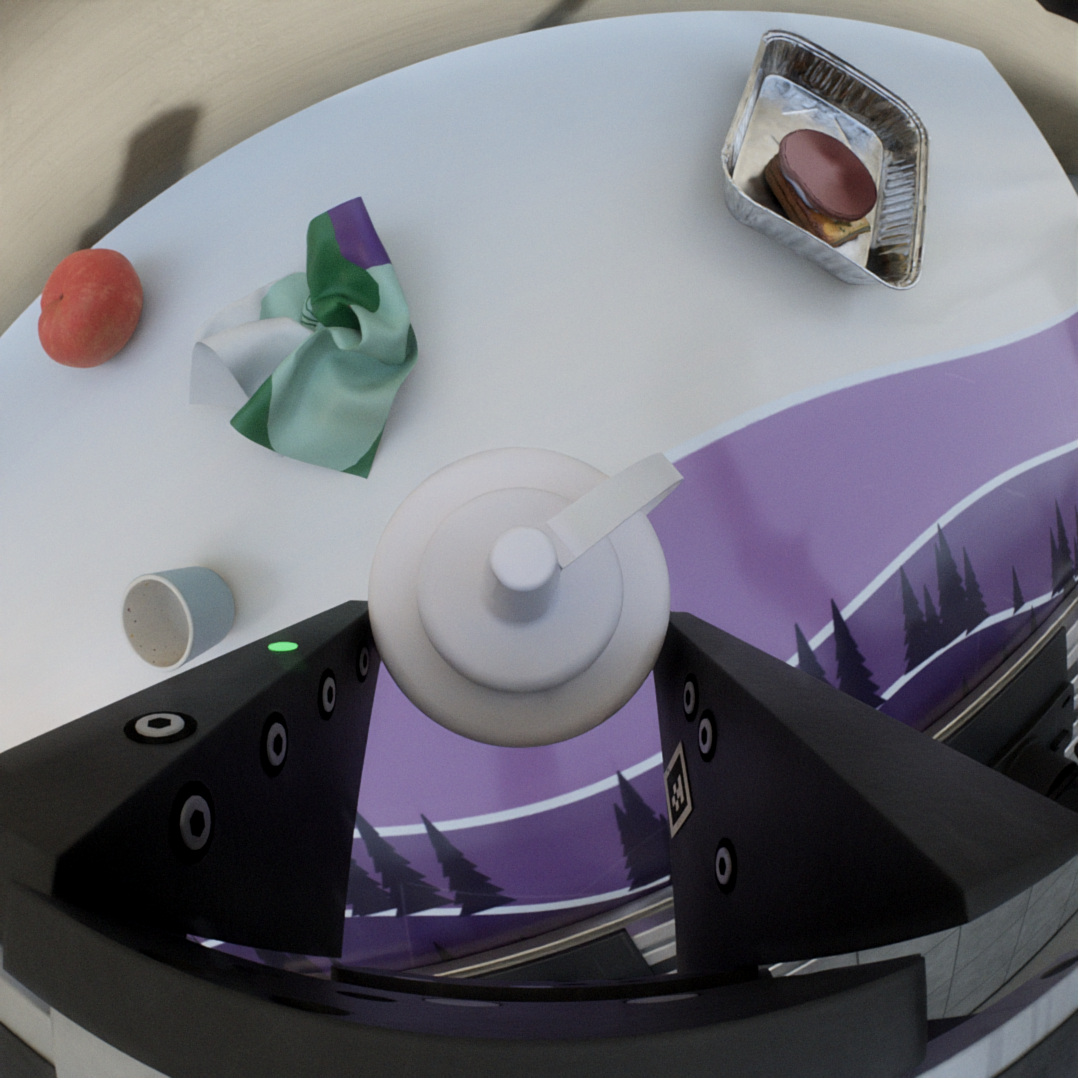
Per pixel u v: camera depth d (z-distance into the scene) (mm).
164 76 244
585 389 324
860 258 329
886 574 344
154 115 280
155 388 305
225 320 286
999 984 1441
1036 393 347
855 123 321
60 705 313
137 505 310
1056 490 354
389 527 101
